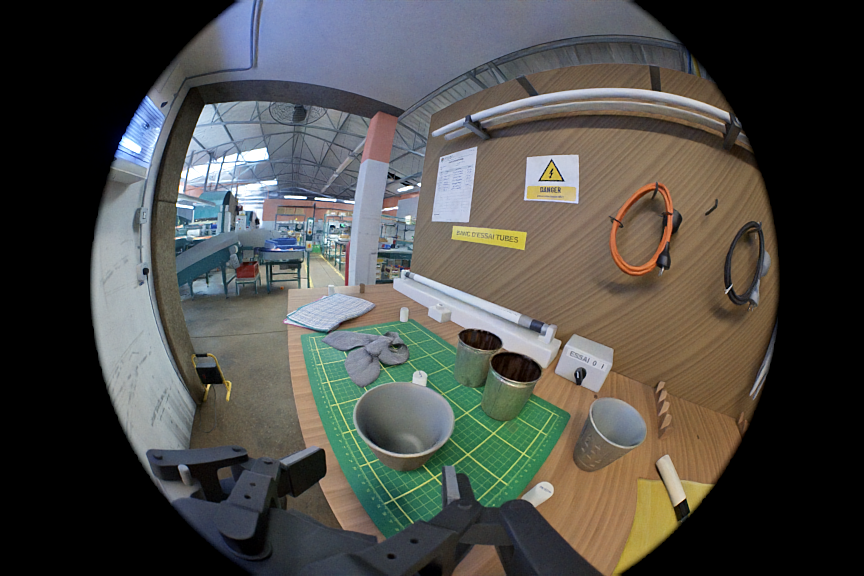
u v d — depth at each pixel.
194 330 1.062
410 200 8.663
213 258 1.766
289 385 1.088
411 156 8.769
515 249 0.544
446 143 0.727
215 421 0.476
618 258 0.278
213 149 3.889
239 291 2.421
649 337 0.258
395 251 3.682
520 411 0.241
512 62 2.315
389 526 0.077
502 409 0.218
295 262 2.887
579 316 0.406
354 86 0.701
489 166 0.582
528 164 0.475
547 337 0.378
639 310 0.284
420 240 0.896
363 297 0.675
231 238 1.935
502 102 0.491
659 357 0.229
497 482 0.131
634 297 0.295
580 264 0.401
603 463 0.099
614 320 0.334
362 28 0.283
